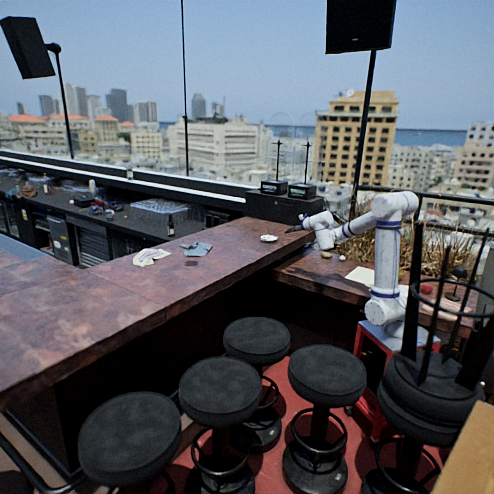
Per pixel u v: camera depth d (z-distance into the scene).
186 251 2.499
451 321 2.126
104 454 1.319
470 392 1.506
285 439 2.329
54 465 1.925
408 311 1.662
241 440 2.227
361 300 2.436
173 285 1.987
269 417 2.409
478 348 1.455
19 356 1.360
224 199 3.601
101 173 4.983
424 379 1.553
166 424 1.454
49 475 1.872
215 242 2.717
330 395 1.672
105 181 4.724
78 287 1.929
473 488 1.035
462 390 1.516
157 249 2.534
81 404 1.807
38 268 2.156
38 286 1.927
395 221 1.868
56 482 1.838
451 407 1.452
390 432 2.407
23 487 1.814
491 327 1.402
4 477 1.863
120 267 2.207
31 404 1.937
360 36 2.395
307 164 3.143
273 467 2.136
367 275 2.744
